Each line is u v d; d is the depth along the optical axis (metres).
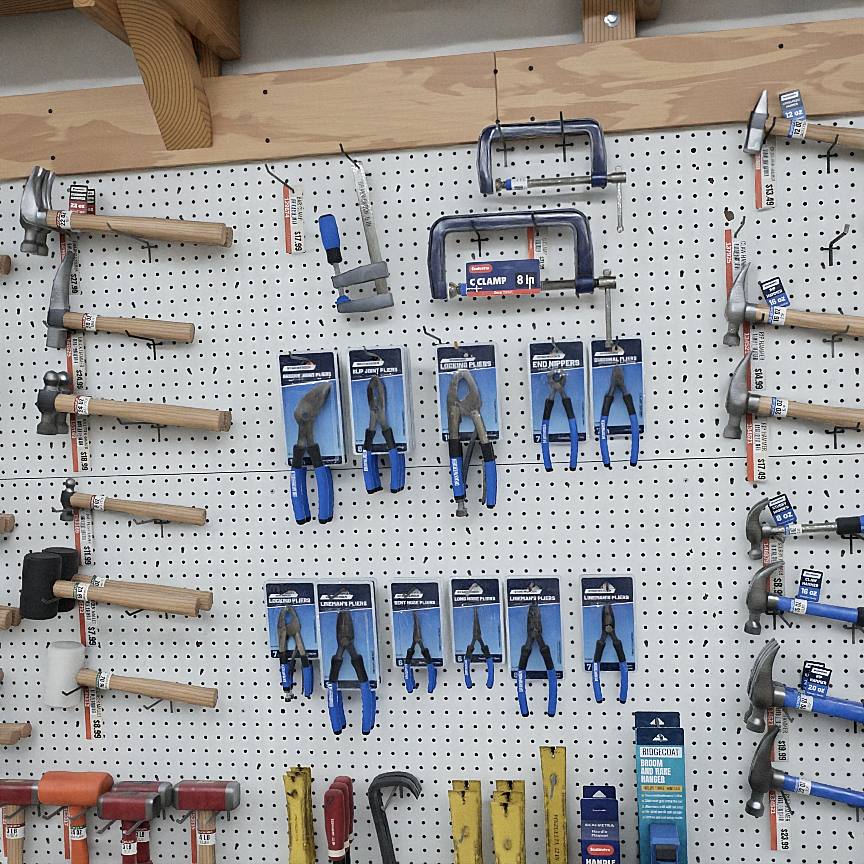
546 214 1.782
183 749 1.986
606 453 1.810
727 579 1.814
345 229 1.888
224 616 1.966
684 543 1.822
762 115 1.721
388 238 1.877
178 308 1.945
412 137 1.841
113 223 1.866
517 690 1.856
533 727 1.929
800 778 1.779
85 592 1.871
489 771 1.896
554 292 1.836
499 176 1.841
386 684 1.918
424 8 1.896
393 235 1.875
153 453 2.018
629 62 1.777
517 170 1.835
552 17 1.862
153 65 1.799
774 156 1.757
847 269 1.758
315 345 1.908
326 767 1.949
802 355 1.776
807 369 1.776
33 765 2.037
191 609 1.841
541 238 1.824
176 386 1.953
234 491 1.945
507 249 1.845
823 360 1.771
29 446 2.005
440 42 1.895
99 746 2.013
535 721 1.878
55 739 2.027
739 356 1.792
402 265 1.875
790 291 1.774
